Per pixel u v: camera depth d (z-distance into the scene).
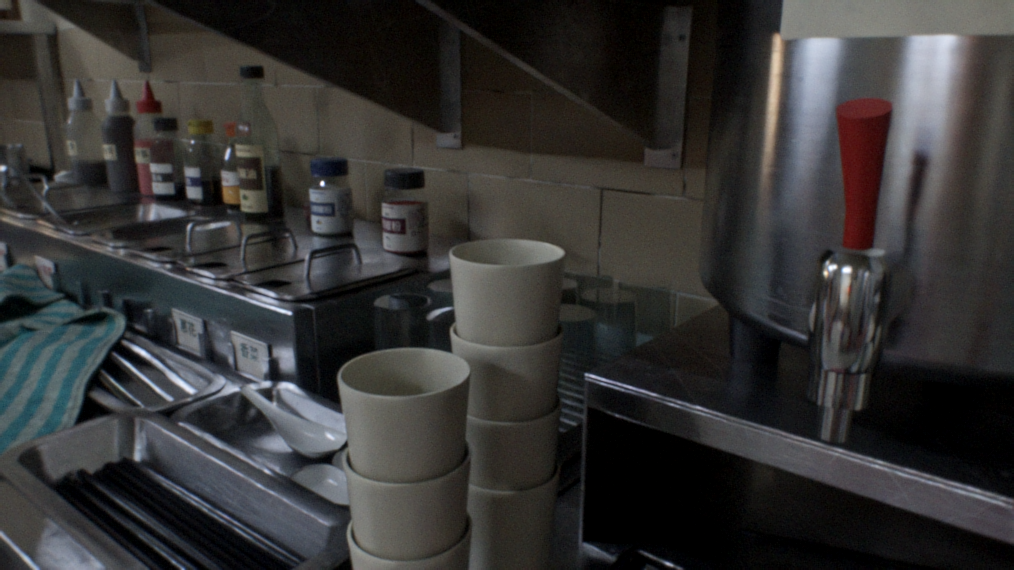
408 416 0.345
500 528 0.435
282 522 0.495
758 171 0.414
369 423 0.350
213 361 0.809
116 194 1.283
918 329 0.363
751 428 0.422
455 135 0.985
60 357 0.785
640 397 0.464
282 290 0.737
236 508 0.528
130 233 1.030
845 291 0.310
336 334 0.742
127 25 1.409
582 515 0.515
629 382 0.474
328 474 0.588
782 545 0.523
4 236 1.134
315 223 1.009
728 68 0.438
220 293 0.769
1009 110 0.325
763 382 0.475
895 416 0.429
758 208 0.417
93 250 0.943
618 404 0.476
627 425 0.540
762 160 0.410
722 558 0.509
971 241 0.343
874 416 0.429
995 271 0.342
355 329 0.760
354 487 0.366
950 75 0.332
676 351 0.527
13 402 0.727
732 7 0.431
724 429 0.432
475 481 0.434
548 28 0.613
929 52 0.335
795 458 0.409
